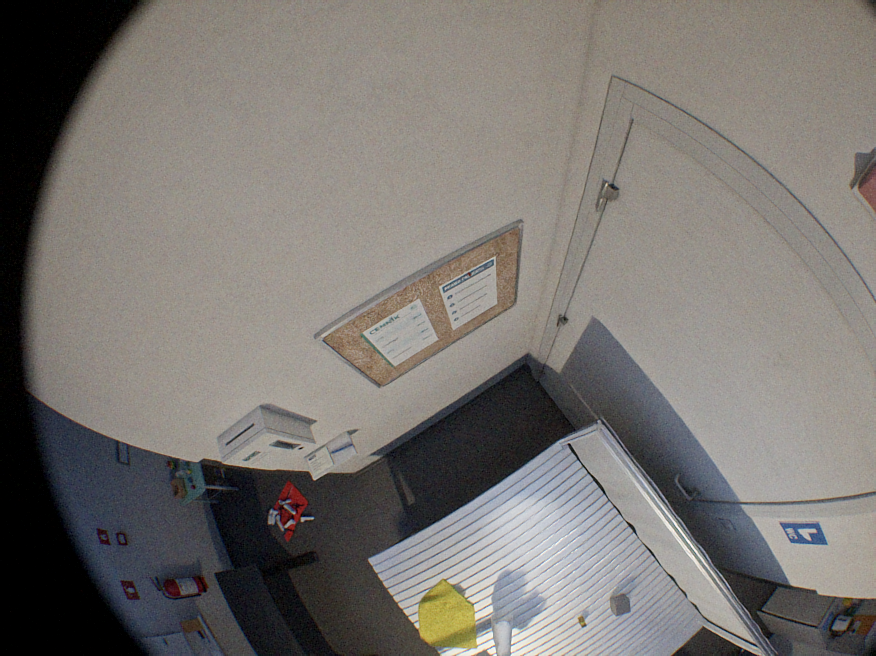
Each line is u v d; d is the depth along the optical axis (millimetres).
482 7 304
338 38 238
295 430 835
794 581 497
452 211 679
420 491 1902
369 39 267
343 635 1223
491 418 2179
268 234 407
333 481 1876
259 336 545
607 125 572
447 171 575
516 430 2140
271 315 535
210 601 711
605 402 1433
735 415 673
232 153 260
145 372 309
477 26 334
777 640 774
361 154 425
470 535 1153
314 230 475
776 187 327
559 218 975
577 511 1210
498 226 833
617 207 723
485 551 1117
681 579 893
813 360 392
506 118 543
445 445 2073
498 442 2096
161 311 298
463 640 870
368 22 242
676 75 365
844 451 333
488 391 2271
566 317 1335
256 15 127
